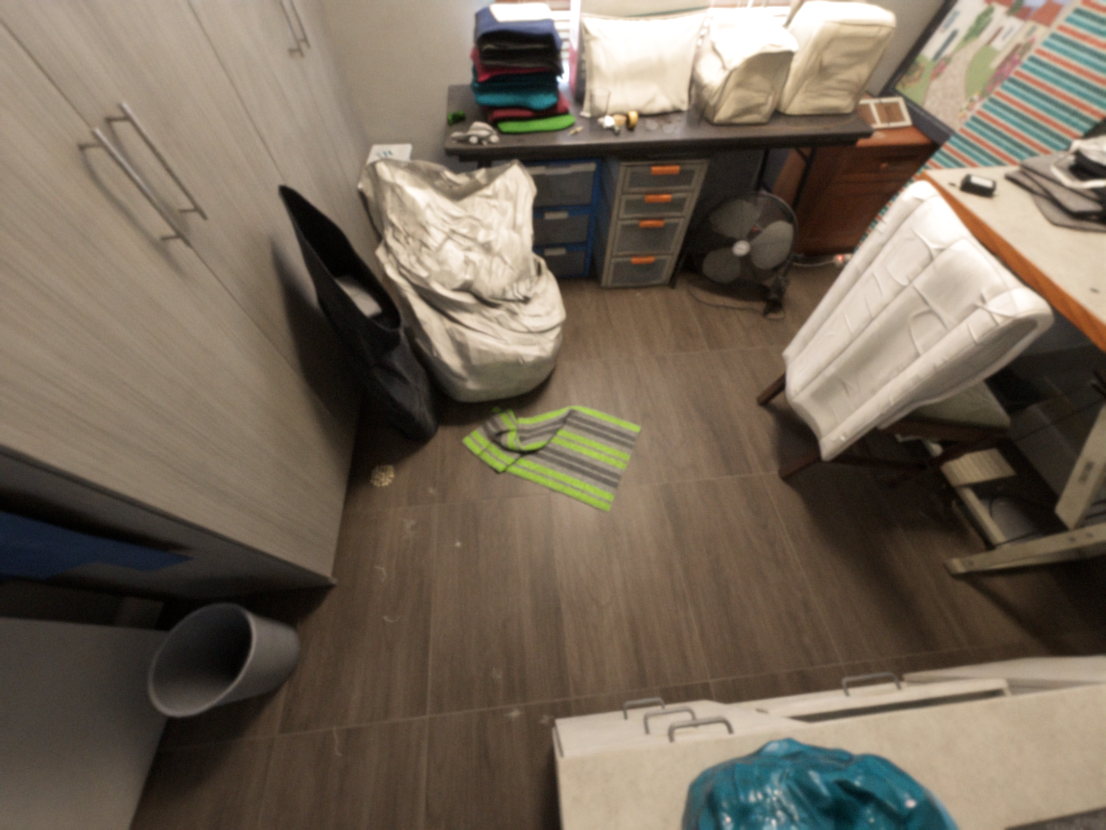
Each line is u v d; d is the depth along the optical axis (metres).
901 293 1.029
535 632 1.292
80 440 0.593
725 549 1.438
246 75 1.066
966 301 0.883
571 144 1.525
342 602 1.335
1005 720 0.569
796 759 0.477
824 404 1.328
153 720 1.116
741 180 1.992
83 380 0.604
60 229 0.589
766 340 1.986
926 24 1.856
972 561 1.339
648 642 1.280
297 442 1.163
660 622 1.311
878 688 1.139
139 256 0.712
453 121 1.591
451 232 1.438
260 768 1.108
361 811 1.064
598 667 1.242
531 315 1.554
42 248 0.565
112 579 1.044
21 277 0.538
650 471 1.600
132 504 0.684
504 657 1.255
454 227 1.437
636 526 1.480
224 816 1.056
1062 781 0.534
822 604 1.344
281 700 1.191
